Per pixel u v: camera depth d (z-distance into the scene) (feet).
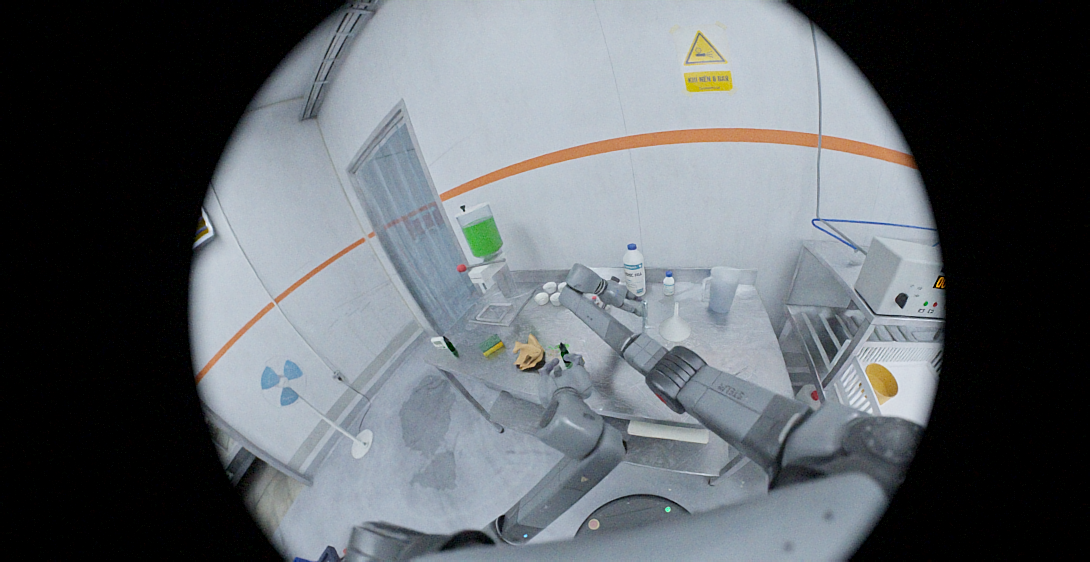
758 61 1.240
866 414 0.344
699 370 1.144
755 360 1.929
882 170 1.078
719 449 2.920
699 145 2.239
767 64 1.211
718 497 2.758
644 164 2.680
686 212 2.871
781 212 2.244
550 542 0.279
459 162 3.559
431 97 2.784
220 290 2.106
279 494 3.120
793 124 1.511
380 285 7.093
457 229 4.651
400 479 4.110
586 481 0.980
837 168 1.489
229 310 2.376
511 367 2.768
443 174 3.831
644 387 2.117
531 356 2.589
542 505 0.983
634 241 3.472
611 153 2.739
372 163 5.962
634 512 2.482
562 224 3.742
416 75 2.507
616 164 2.817
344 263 5.745
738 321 2.402
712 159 2.280
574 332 3.018
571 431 0.935
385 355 7.301
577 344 2.828
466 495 3.758
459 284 10.708
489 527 1.044
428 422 5.517
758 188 2.224
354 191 5.104
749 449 0.644
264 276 3.329
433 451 4.738
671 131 2.264
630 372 2.304
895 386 0.946
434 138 3.345
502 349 3.080
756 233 2.588
